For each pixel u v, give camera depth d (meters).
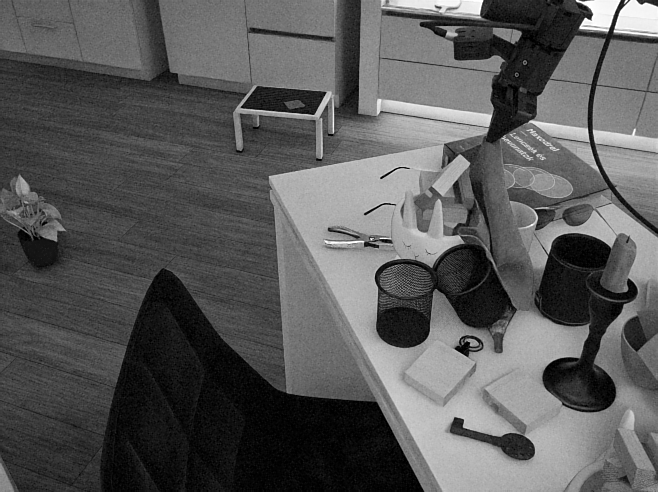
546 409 0.814
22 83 3.644
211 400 0.998
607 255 0.937
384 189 1.284
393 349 0.930
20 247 2.390
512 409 0.815
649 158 2.912
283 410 1.167
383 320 0.978
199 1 3.217
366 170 1.345
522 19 0.739
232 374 1.070
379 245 1.115
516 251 0.926
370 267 1.083
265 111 2.825
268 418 1.143
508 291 0.964
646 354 0.801
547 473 0.765
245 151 2.983
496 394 0.836
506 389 0.843
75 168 2.863
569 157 1.287
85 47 3.614
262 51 3.253
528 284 0.969
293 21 3.102
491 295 0.974
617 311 0.769
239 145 2.951
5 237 2.442
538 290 1.034
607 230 1.167
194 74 3.477
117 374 1.886
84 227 2.493
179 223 2.512
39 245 2.214
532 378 0.885
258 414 1.128
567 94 2.880
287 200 1.253
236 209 2.590
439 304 1.008
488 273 0.878
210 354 1.018
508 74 0.801
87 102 3.431
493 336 0.934
